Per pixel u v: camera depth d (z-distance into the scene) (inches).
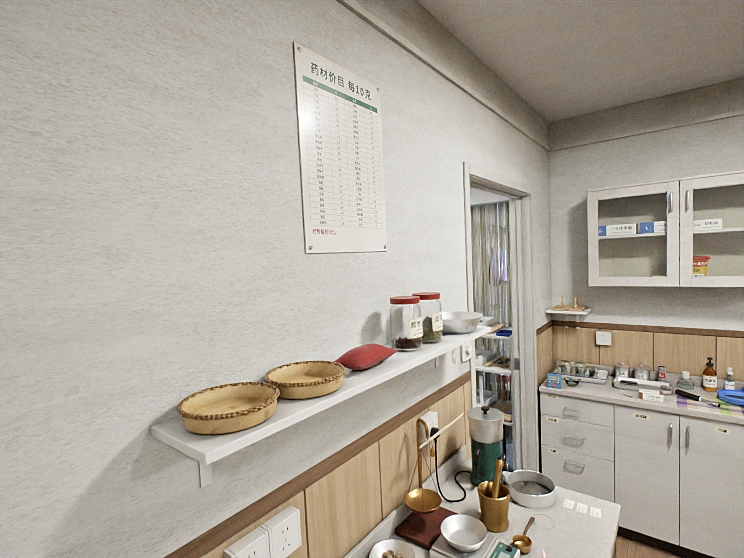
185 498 28.55
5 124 20.89
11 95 21.07
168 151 27.58
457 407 63.55
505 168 81.73
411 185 52.81
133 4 25.80
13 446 21.14
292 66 36.47
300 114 37.01
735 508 76.82
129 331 25.62
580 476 93.68
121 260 25.25
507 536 46.75
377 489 46.59
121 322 25.25
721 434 77.25
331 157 40.33
